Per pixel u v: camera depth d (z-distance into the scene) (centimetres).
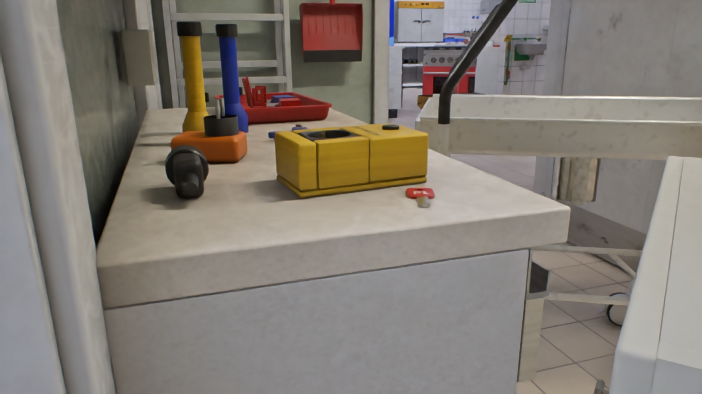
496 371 42.8
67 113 27.2
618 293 190.4
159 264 31.9
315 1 213.7
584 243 255.3
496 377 43.0
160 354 33.5
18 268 24.0
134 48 77.5
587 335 183.3
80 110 44.8
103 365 29.8
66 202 24.9
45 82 23.3
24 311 24.5
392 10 1072.7
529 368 44.1
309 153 42.3
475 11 1226.9
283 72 217.4
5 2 21.8
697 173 85.9
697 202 70.8
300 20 208.1
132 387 33.6
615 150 129.2
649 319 41.4
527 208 40.3
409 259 37.3
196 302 33.3
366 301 37.2
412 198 42.9
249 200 42.9
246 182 48.4
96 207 47.7
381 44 224.5
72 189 26.5
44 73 23.2
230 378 35.5
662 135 126.2
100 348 29.4
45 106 23.3
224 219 38.4
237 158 55.9
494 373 42.8
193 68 63.9
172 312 33.0
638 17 213.3
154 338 33.1
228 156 55.6
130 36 76.9
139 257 31.7
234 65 72.1
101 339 30.0
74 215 26.3
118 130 71.0
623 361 37.5
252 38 210.1
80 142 43.3
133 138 92.3
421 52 1213.4
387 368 39.4
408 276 37.7
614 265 239.7
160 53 201.3
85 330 26.6
